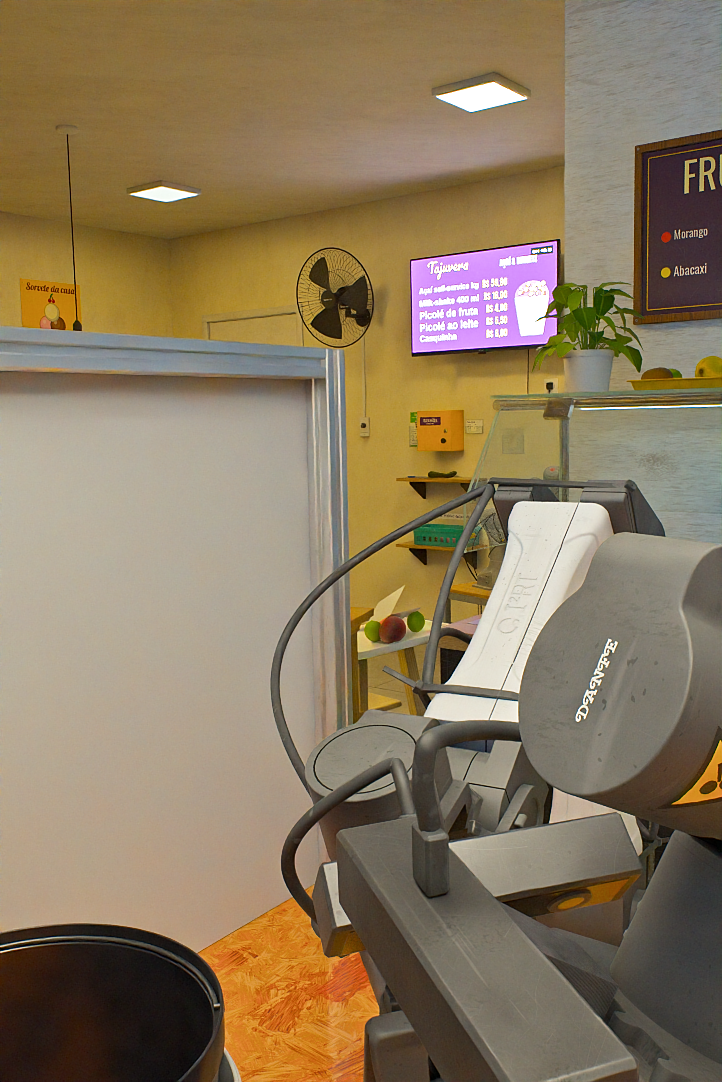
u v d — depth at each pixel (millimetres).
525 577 622
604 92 2563
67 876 823
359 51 3698
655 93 2484
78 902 833
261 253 6849
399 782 409
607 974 275
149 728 885
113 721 852
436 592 6270
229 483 948
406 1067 370
